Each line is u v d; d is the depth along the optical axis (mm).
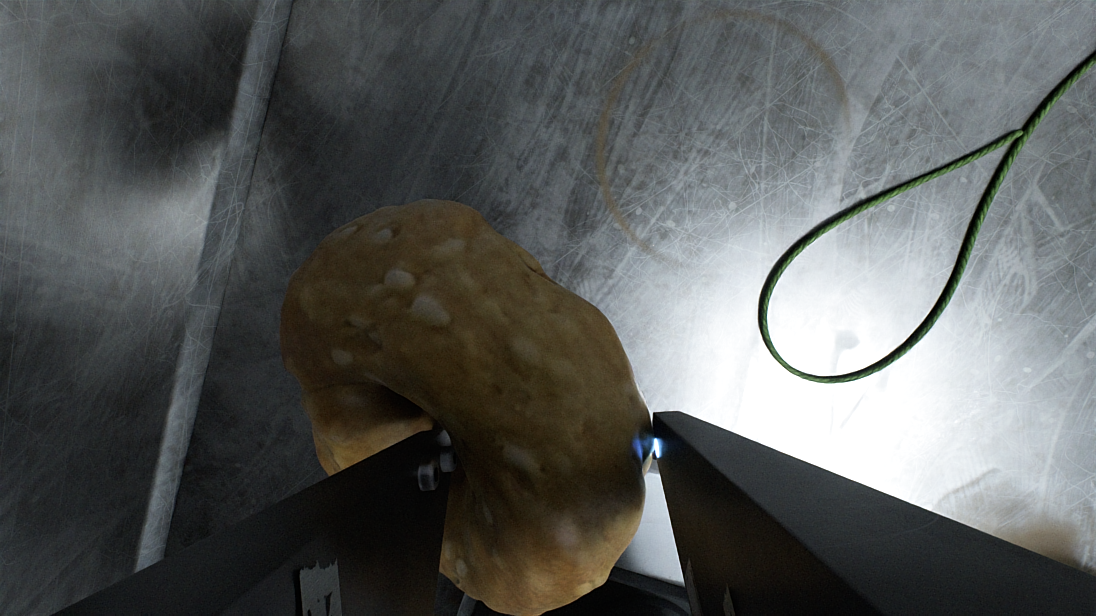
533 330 105
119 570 293
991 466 280
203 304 268
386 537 84
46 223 172
